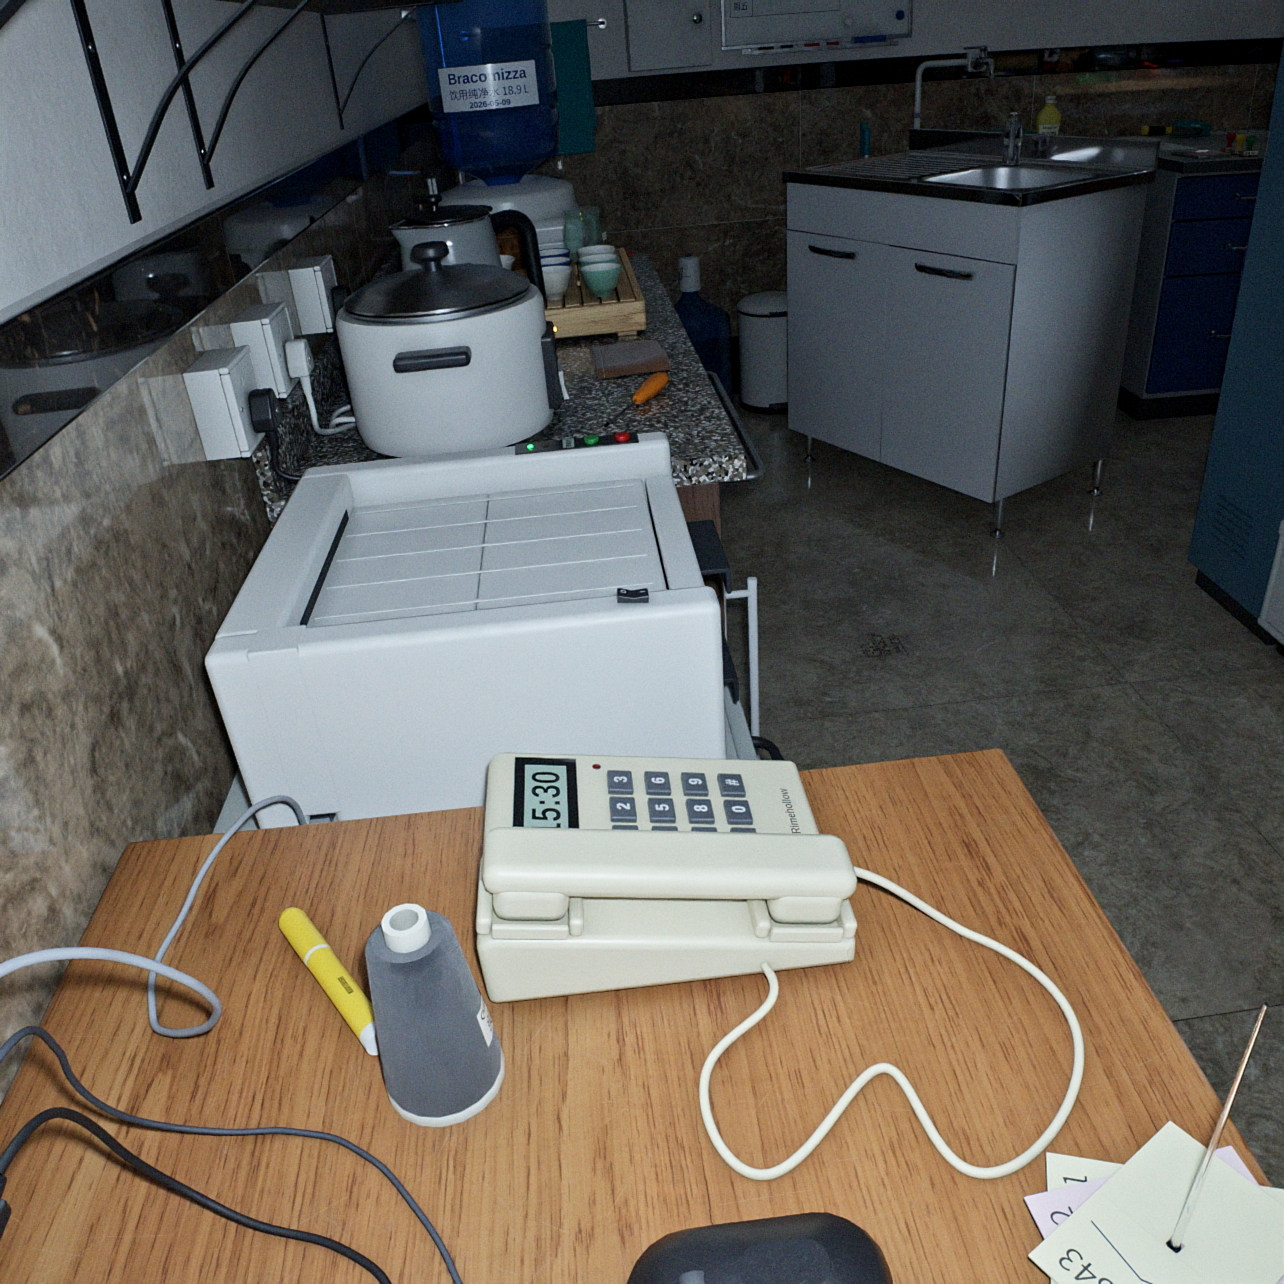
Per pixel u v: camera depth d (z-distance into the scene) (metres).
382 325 1.097
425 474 1.008
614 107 3.369
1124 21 3.363
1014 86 3.426
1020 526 2.753
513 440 1.177
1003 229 2.316
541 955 0.551
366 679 0.730
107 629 0.746
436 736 0.758
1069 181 2.393
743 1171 0.476
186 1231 0.471
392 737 0.756
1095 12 3.344
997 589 2.470
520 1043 0.552
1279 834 1.691
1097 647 2.221
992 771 0.717
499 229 1.420
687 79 3.335
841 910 0.572
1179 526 2.687
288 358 1.131
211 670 0.717
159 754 0.812
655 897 0.549
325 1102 0.528
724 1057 0.535
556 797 0.648
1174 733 1.945
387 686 0.734
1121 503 2.832
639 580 0.838
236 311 1.110
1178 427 3.293
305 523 0.902
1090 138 2.552
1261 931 1.520
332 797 0.779
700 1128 0.501
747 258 3.646
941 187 2.401
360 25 2.142
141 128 0.939
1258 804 1.757
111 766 0.730
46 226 0.747
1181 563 2.515
